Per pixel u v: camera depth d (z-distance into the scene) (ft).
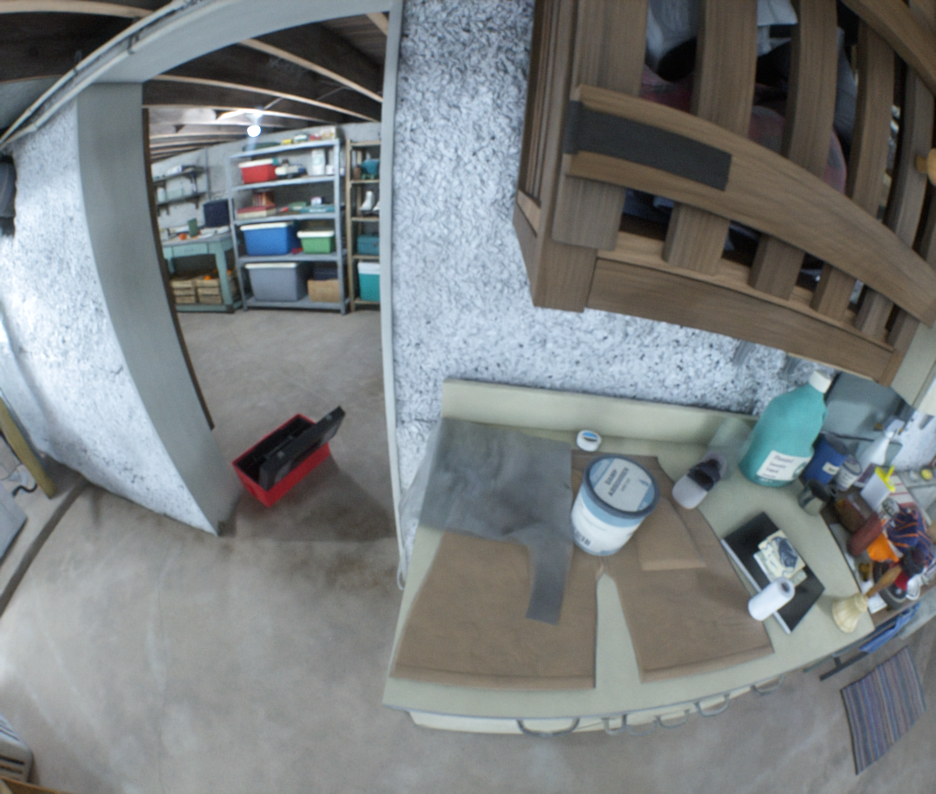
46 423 3.755
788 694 2.603
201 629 3.293
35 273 2.086
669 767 2.281
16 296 2.255
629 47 0.400
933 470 2.341
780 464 1.994
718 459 2.085
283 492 5.330
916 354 1.197
